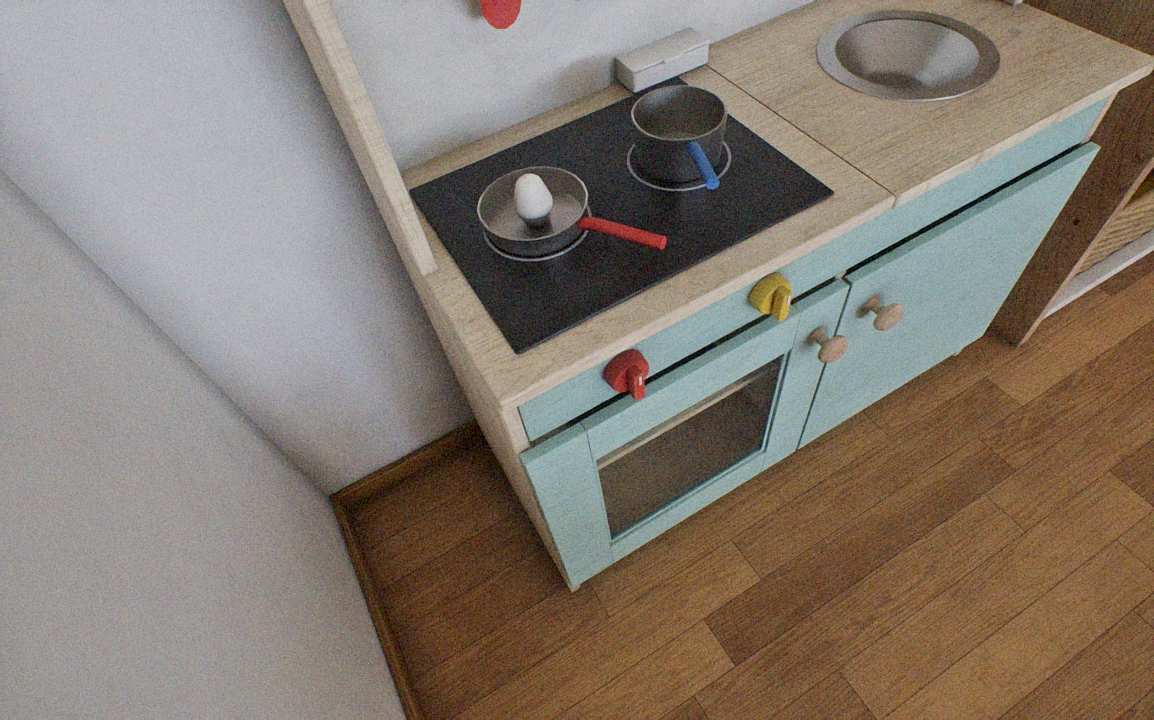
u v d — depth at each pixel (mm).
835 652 816
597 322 510
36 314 438
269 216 629
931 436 980
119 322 561
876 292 684
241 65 530
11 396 368
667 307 513
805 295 707
